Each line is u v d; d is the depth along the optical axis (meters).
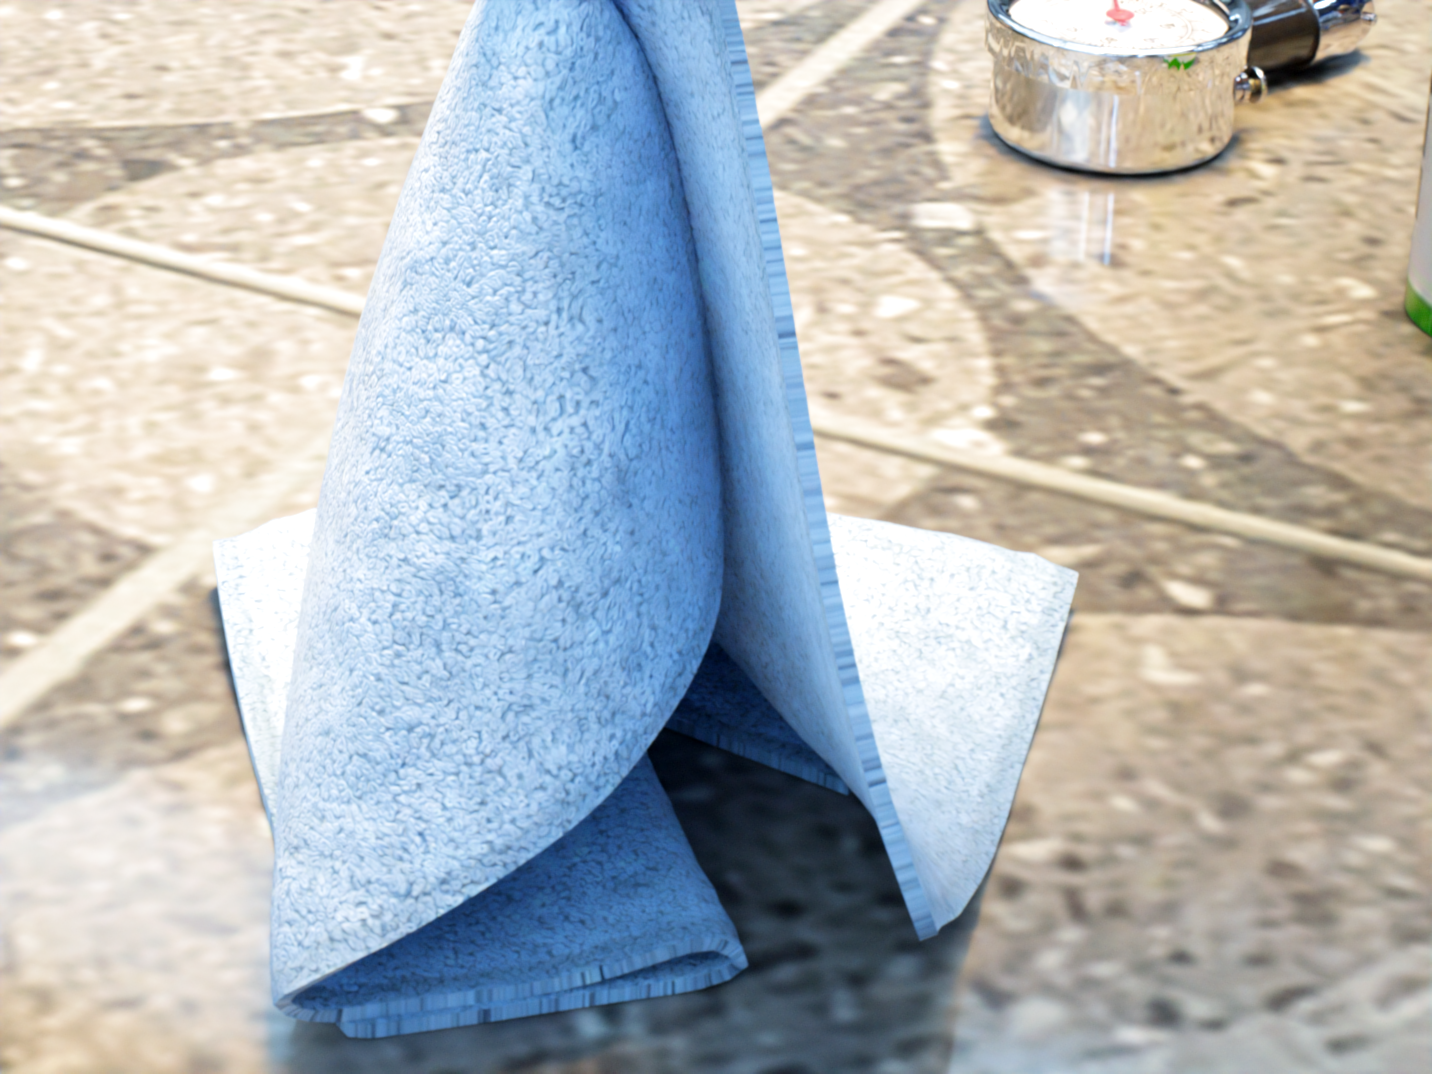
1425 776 0.499
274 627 0.532
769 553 0.454
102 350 0.633
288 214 0.690
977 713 0.511
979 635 0.528
